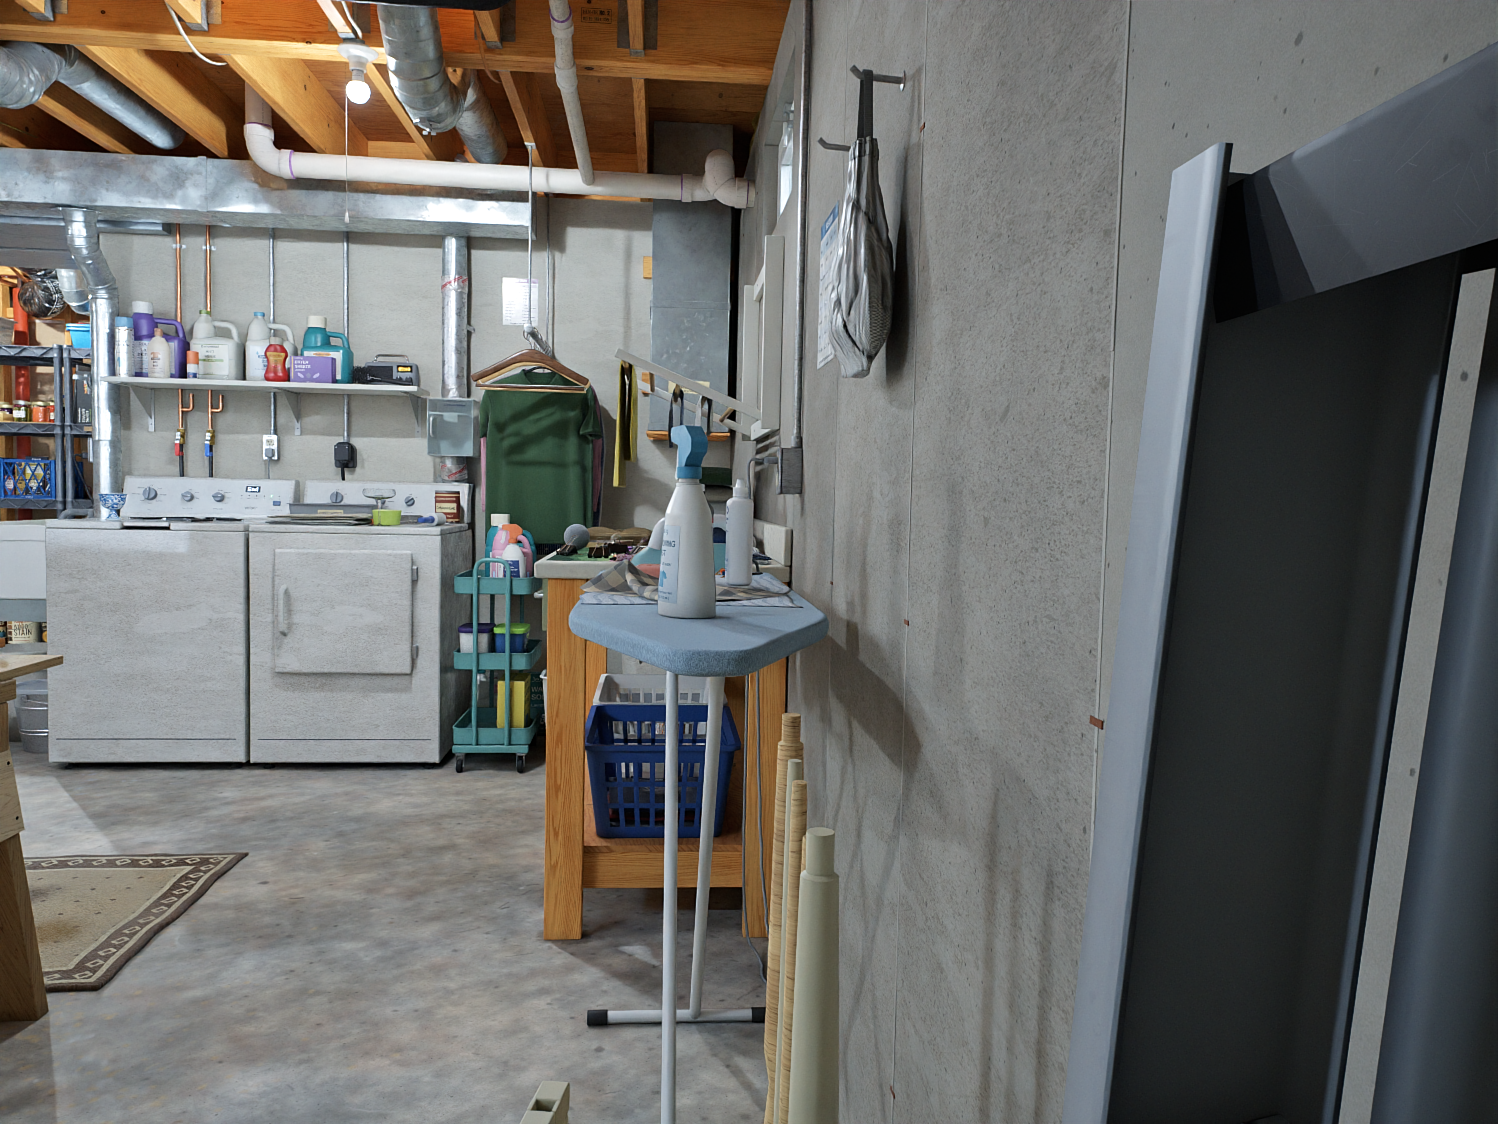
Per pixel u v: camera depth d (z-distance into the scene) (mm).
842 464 1915
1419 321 332
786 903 891
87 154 4304
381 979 2414
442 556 4170
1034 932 919
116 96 3809
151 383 4491
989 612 1055
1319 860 361
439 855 3228
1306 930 366
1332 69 532
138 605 4063
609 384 4892
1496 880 320
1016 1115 958
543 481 4540
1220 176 313
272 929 2674
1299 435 348
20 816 2112
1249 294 321
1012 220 1008
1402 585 331
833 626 1982
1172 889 363
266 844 3298
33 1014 2206
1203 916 365
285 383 4486
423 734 4167
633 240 4860
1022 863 951
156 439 4759
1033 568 934
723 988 2402
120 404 4739
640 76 3348
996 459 1042
